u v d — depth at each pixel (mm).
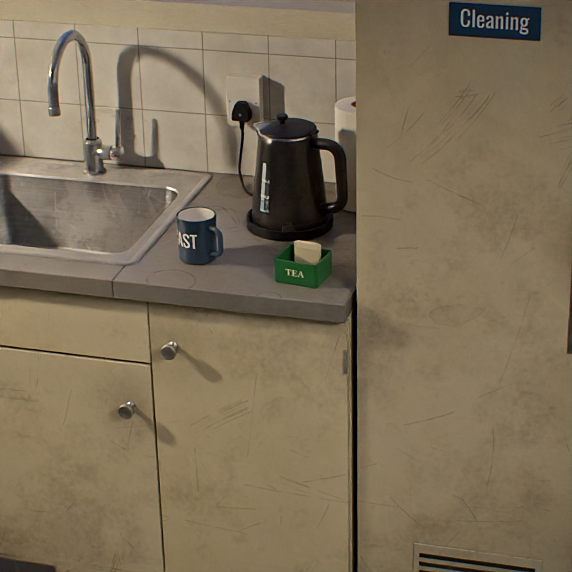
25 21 3778
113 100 3799
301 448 3370
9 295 3412
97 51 3759
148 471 3500
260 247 3426
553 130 2955
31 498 3619
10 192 3843
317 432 3343
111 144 3848
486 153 3008
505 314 3132
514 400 3203
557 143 2963
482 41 2923
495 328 3150
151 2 3683
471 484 3308
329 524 3429
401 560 3431
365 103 3033
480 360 3187
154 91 3761
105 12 3724
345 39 3594
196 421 3413
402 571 3442
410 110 3015
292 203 3428
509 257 3081
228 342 3313
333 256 3379
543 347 3139
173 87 3744
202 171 3816
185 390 3389
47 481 3587
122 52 3743
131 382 3418
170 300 3280
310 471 3387
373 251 3154
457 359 3200
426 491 3344
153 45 3714
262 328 3277
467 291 3134
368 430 3322
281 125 3427
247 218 3506
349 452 3358
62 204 3817
